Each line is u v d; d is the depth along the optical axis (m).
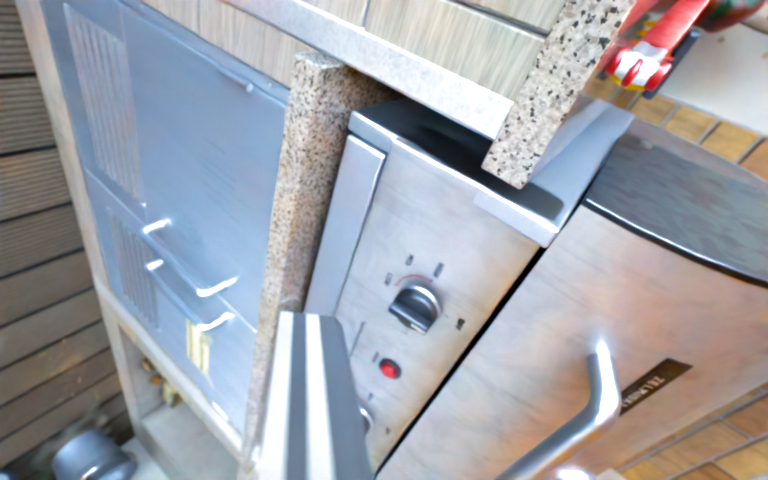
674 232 0.326
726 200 0.424
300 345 0.077
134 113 0.589
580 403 0.436
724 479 0.921
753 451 0.860
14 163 0.815
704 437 0.908
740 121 0.690
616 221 0.325
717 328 0.339
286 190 0.391
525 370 0.443
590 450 0.493
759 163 0.675
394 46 0.294
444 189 0.343
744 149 0.680
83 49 0.604
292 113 0.345
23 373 1.129
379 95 0.400
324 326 0.087
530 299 0.403
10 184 0.831
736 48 0.660
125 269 0.912
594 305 0.367
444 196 0.346
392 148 0.354
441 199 0.349
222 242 0.579
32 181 0.860
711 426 0.890
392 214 0.384
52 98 0.761
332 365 0.072
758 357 0.359
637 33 0.269
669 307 0.339
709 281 0.316
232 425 0.889
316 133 0.353
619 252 0.335
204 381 0.885
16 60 0.728
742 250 0.333
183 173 0.569
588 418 0.355
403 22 0.283
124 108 0.591
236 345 0.696
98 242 0.959
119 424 1.643
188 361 0.898
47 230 0.946
